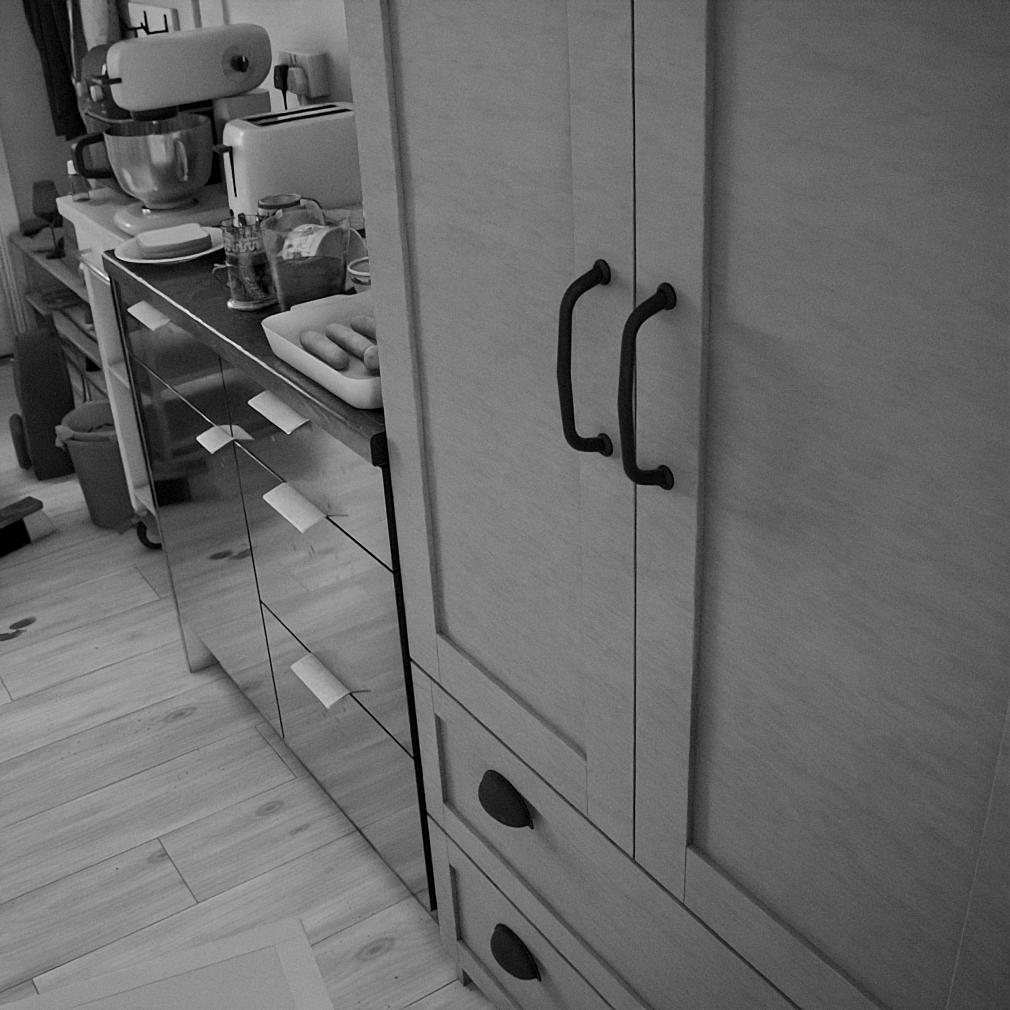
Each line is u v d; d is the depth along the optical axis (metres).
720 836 1.110
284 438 1.698
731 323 0.892
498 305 1.152
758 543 0.942
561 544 1.189
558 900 1.444
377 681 1.683
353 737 1.842
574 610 1.207
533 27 0.977
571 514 1.157
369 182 1.275
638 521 1.054
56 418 3.407
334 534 1.649
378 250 1.304
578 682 1.244
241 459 1.885
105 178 2.570
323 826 2.190
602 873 1.328
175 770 2.344
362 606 1.643
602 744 1.225
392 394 1.382
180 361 1.999
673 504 1.005
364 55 1.202
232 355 1.739
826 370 0.826
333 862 2.110
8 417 3.893
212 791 2.286
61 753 2.403
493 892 1.585
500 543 1.293
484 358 1.204
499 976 1.684
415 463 1.387
